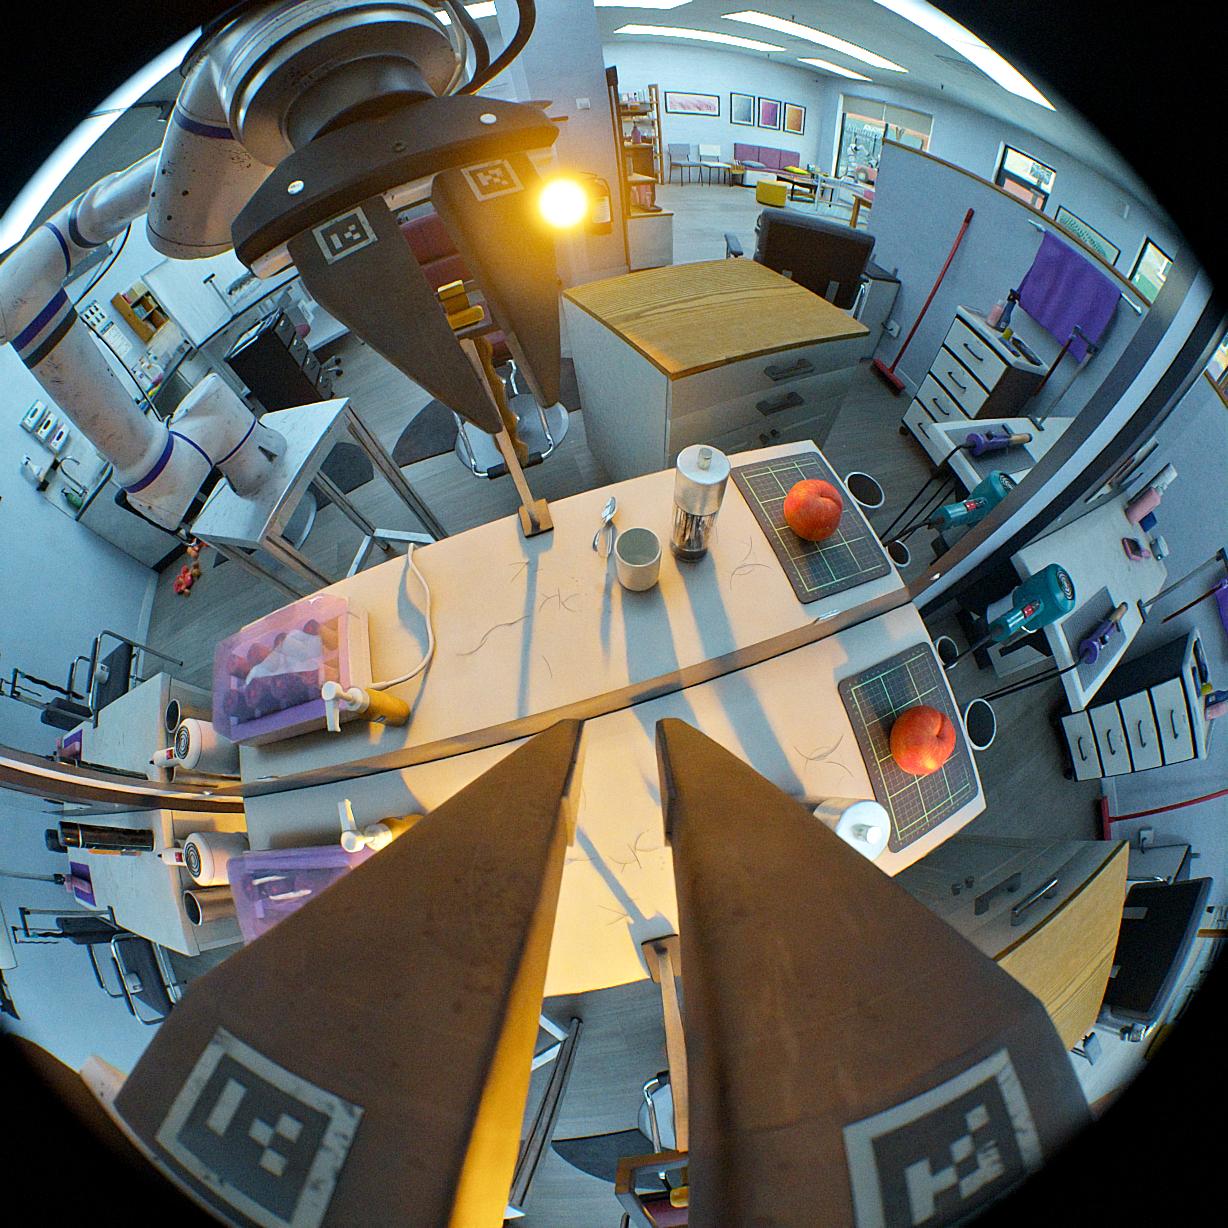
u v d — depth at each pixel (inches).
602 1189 20.30
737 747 17.24
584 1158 24.62
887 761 15.69
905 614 18.18
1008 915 14.92
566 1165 24.01
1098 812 29.29
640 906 15.21
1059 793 34.39
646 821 16.60
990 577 21.94
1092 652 13.23
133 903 15.56
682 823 2.23
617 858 16.14
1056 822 32.70
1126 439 6.39
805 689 17.70
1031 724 40.38
